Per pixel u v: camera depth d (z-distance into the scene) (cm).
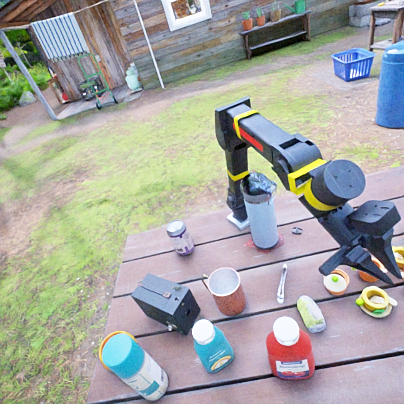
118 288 88.9
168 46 614.0
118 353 50.0
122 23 578.6
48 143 527.8
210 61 641.4
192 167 293.6
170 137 378.3
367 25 573.6
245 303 71.6
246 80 495.9
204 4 575.4
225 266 84.1
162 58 627.2
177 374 63.1
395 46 227.8
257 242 83.0
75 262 222.2
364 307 62.3
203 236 97.2
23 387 149.7
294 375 54.0
